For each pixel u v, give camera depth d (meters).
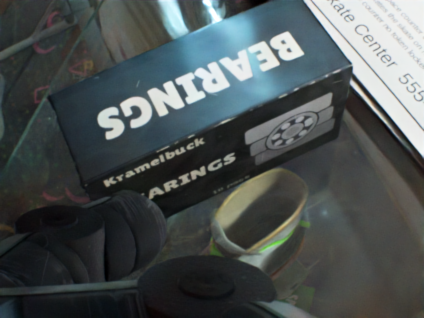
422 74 0.270
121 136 0.212
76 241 0.109
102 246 0.116
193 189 0.247
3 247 0.103
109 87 0.222
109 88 0.222
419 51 0.276
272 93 0.216
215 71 0.222
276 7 0.233
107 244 0.119
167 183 0.231
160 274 0.076
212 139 0.218
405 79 0.270
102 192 0.215
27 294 0.069
